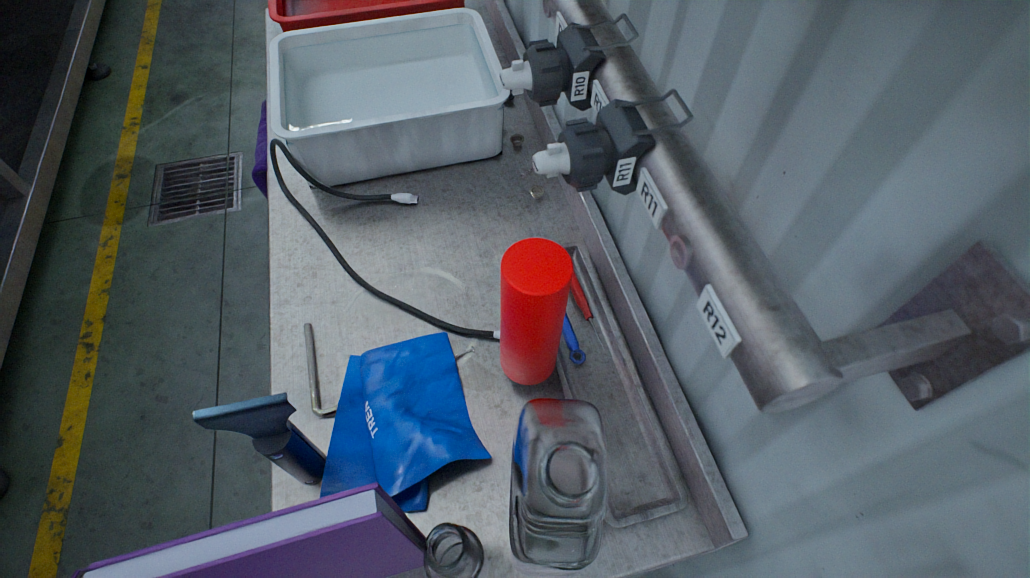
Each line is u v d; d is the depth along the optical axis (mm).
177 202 1861
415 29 759
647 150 271
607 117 279
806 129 281
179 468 1362
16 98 1909
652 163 267
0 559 1250
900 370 252
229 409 372
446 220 675
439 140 683
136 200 1859
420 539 438
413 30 759
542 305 401
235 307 1624
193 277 1683
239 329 1582
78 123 2074
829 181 274
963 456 237
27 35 2118
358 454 506
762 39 310
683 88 392
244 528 282
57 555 1254
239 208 1842
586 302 591
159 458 1376
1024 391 202
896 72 225
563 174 292
